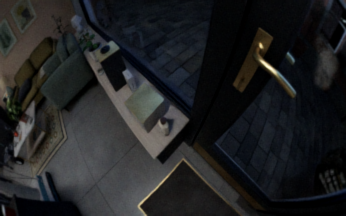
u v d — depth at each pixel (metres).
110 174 1.033
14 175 0.731
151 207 0.898
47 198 0.676
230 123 0.507
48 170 0.967
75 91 1.259
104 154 1.125
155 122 0.738
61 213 0.549
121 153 1.134
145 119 0.614
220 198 0.901
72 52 1.030
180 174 1.033
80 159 1.085
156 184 1.000
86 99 1.454
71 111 1.376
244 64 0.287
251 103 0.354
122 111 0.822
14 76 0.865
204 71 0.426
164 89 0.850
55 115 1.349
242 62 0.294
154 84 0.892
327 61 0.080
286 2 0.104
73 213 0.691
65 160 1.062
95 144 1.172
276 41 0.178
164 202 0.919
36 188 0.619
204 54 0.398
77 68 1.129
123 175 1.034
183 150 1.138
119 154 1.129
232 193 0.911
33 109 0.921
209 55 0.362
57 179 0.937
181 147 1.153
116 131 1.241
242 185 0.736
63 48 0.923
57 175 0.960
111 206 0.885
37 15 0.878
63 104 1.185
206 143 0.825
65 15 1.413
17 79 0.932
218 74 0.381
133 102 0.662
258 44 0.215
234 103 0.413
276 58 0.200
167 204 0.910
